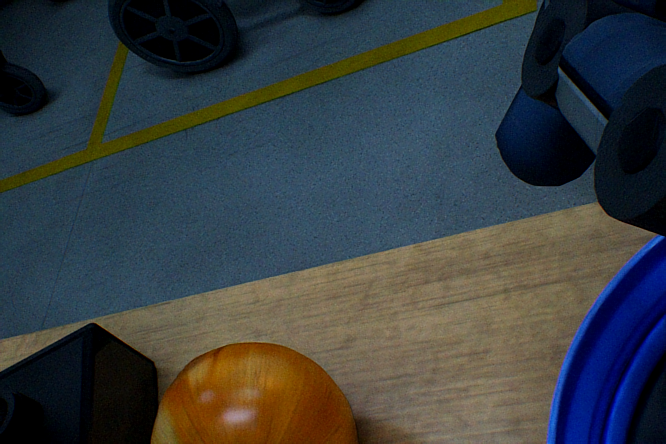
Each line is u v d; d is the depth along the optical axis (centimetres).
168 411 29.4
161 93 227.9
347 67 193.7
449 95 172.8
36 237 222.6
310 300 38.5
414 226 159.7
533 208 148.2
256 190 187.9
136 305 188.4
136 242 200.0
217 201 192.7
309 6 205.0
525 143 15.3
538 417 30.3
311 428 28.6
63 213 222.0
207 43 213.4
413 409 33.0
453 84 173.9
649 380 28.4
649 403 28.2
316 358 36.7
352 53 195.6
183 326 41.8
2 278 220.7
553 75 12.0
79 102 247.7
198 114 213.9
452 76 175.2
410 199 163.7
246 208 186.5
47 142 245.2
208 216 191.6
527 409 30.6
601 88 10.5
